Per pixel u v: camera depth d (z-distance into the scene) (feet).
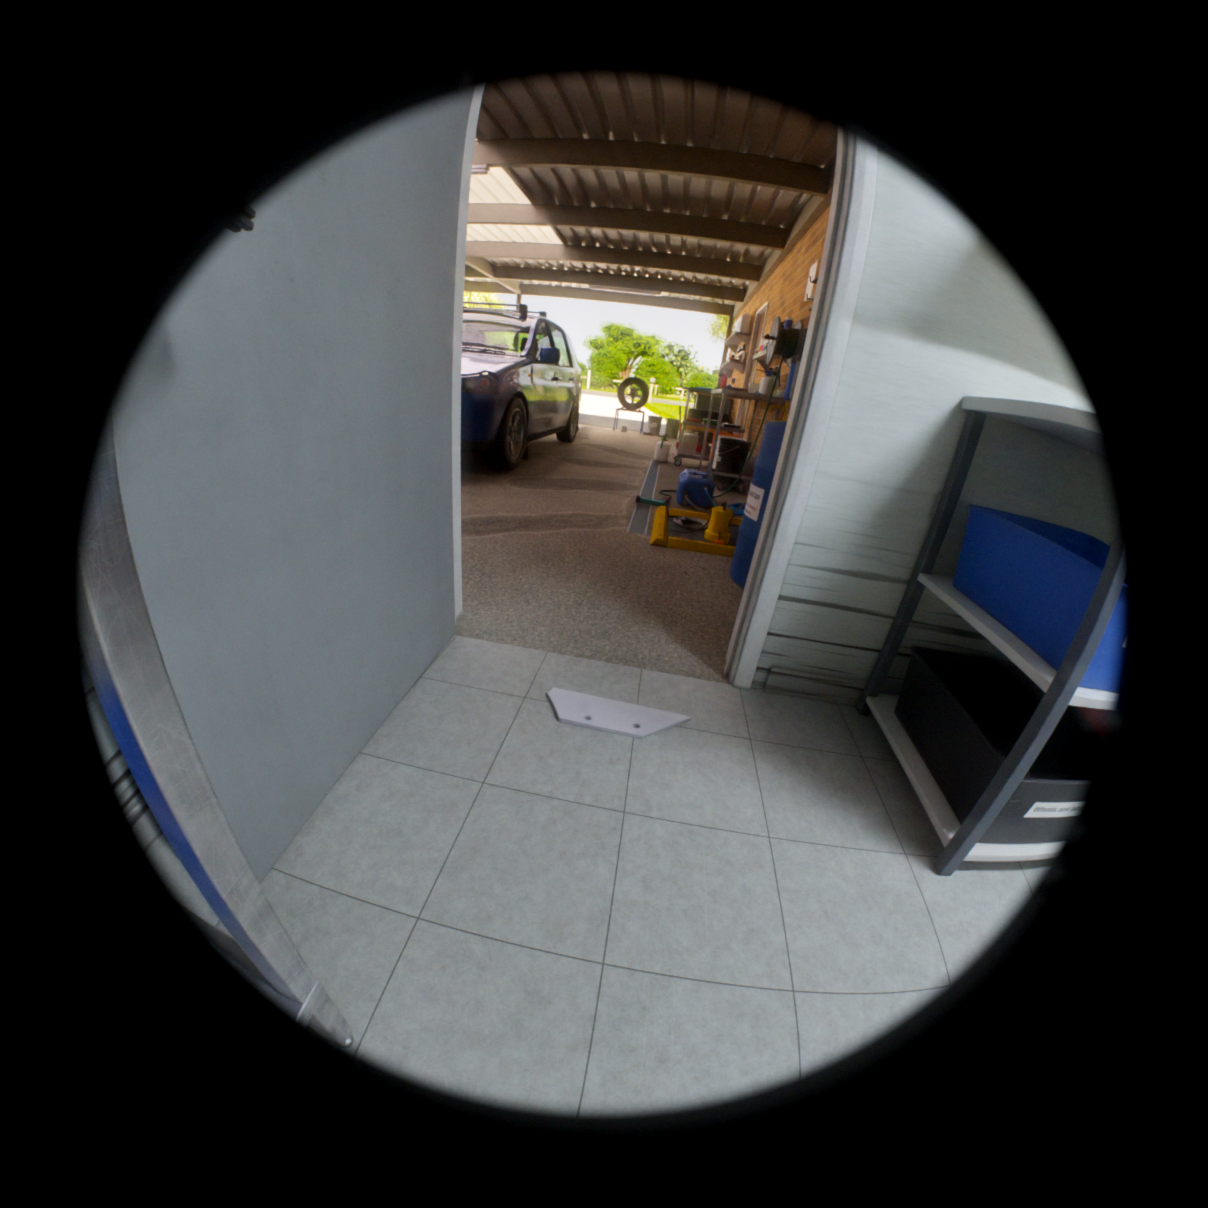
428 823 2.731
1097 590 1.869
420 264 2.844
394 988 1.857
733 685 4.476
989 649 3.957
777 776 3.435
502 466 12.782
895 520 3.648
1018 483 3.350
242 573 1.894
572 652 4.721
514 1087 1.539
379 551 3.049
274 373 1.863
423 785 2.991
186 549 1.581
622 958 2.141
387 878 2.362
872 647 4.132
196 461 1.558
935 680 3.341
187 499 1.549
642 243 17.287
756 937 2.288
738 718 4.041
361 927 2.092
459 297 3.798
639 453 20.275
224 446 1.680
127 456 1.249
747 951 2.214
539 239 18.132
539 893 2.419
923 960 2.130
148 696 0.736
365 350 2.489
